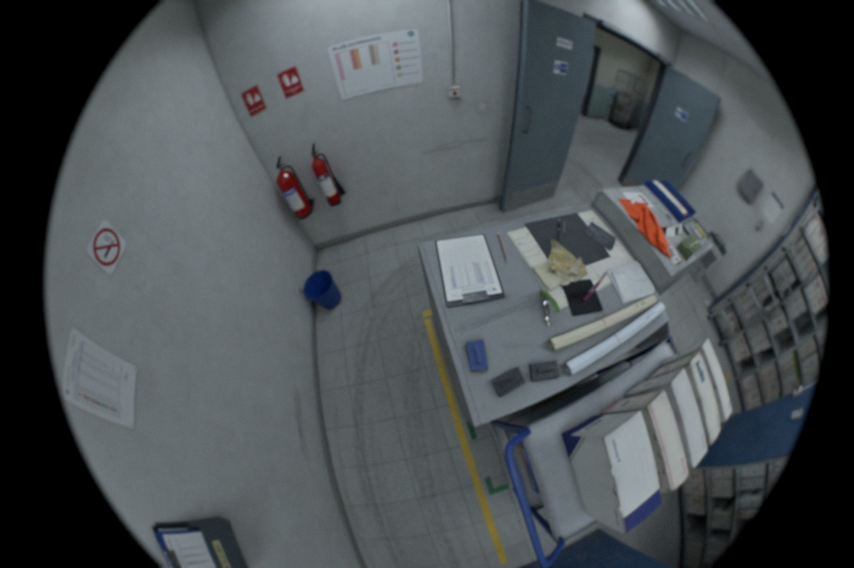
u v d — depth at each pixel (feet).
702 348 1.381
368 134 4.833
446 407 4.685
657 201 3.106
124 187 0.731
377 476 3.884
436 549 2.826
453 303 2.753
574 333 2.306
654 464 0.972
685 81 2.602
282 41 2.194
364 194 6.304
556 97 4.412
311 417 4.160
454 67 3.852
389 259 6.959
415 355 5.375
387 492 3.675
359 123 4.516
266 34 1.875
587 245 3.072
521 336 2.477
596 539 2.082
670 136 4.723
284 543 1.439
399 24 2.727
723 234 4.007
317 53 2.767
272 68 2.602
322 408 4.734
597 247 3.041
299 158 4.681
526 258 3.032
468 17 2.769
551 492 1.610
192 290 2.037
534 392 2.137
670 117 4.255
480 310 2.689
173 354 1.459
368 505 3.480
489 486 3.636
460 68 3.894
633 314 2.340
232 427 2.001
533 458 1.798
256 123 3.446
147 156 1.008
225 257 2.899
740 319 3.102
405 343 5.550
